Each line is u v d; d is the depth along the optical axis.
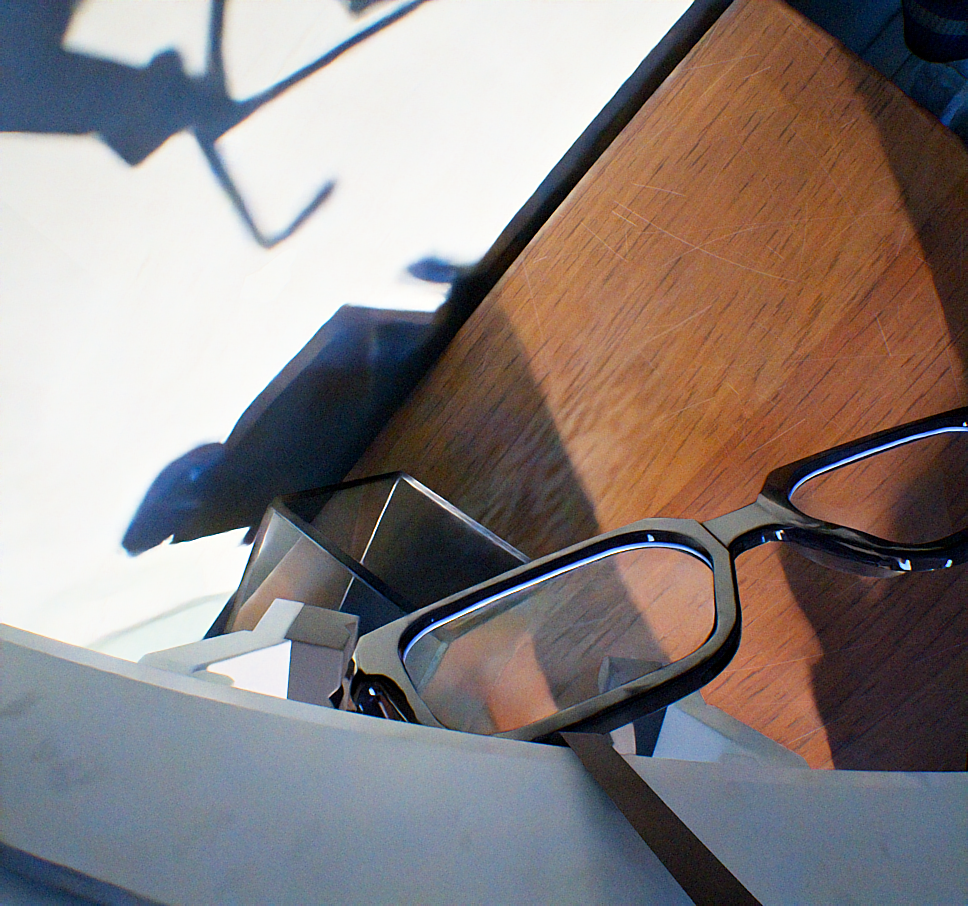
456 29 0.194
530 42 0.219
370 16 0.170
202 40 0.144
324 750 0.078
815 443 0.253
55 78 0.125
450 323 0.333
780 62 0.241
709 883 0.054
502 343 0.302
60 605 0.272
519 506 0.305
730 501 0.268
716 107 0.254
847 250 0.240
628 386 0.281
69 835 0.056
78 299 0.175
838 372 0.247
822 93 0.236
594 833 0.072
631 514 0.285
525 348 0.298
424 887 0.061
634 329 0.278
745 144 0.251
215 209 0.188
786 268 0.251
